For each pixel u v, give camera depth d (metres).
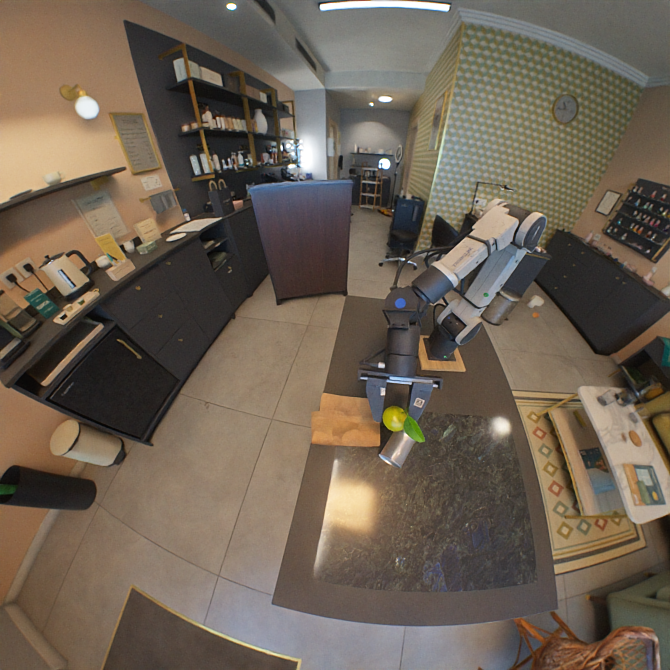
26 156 0.373
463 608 0.168
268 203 1.264
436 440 0.397
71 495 0.567
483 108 1.353
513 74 1.016
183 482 0.860
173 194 1.228
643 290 0.963
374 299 0.771
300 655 0.344
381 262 2.543
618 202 1.235
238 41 1.033
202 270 1.309
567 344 1.566
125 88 0.626
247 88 1.403
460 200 2.160
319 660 0.331
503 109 1.297
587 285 1.562
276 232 1.437
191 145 1.271
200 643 0.327
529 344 1.583
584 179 1.467
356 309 0.726
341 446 0.396
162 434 1.041
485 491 0.309
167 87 0.835
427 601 0.186
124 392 0.820
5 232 0.401
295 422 1.158
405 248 2.803
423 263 2.682
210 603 0.467
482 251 0.269
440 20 0.891
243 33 0.931
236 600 0.495
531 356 1.481
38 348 0.440
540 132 1.326
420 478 0.343
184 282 1.168
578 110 0.993
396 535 0.271
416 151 2.989
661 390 0.770
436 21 0.915
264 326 1.762
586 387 0.806
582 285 1.627
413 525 0.281
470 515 0.281
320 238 1.554
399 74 2.151
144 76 0.670
